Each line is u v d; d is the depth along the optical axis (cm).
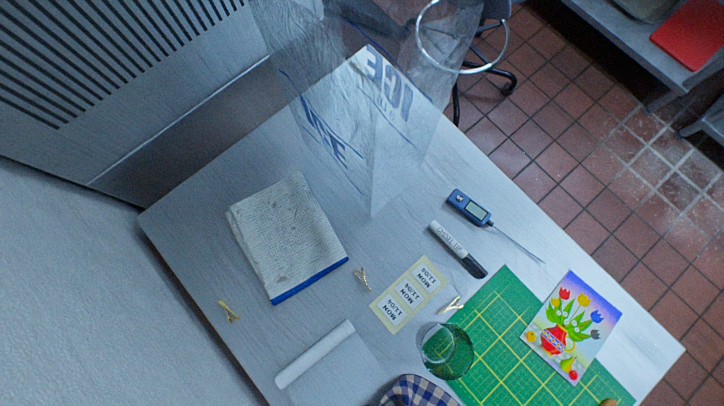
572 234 152.4
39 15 36.8
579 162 161.0
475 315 59.5
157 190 72.3
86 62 43.6
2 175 46.5
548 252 62.6
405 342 58.7
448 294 60.7
